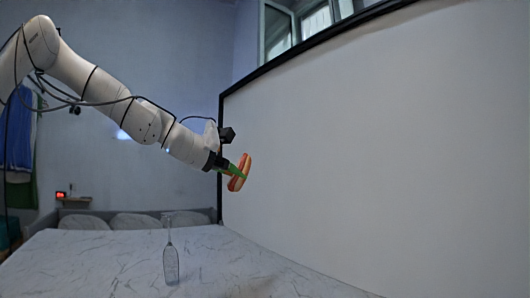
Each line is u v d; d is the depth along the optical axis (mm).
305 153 875
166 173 2447
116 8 2068
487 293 259
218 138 519
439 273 402
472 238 333
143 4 2286
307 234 846
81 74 318
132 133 403
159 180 2393
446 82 412
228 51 3044
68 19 1672
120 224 1813
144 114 402
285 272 800
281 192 993
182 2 2614
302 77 897
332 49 759
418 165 492
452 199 398
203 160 528
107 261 701
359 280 627
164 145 485
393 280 523
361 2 1531
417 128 496
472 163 352
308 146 862
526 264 164
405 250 505
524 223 195
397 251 527
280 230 988
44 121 1571
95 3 1882
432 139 457
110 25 2042
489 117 306
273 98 1065
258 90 1181
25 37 184
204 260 887
